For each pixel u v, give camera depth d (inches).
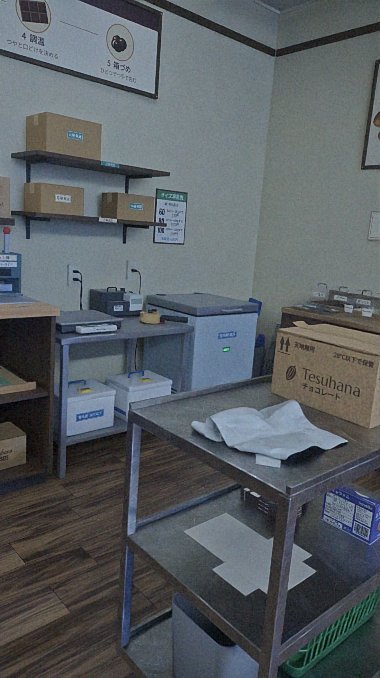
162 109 122.34
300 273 142.33
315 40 132.56
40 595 66.81
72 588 68.49
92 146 101.18
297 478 36.14
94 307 116.77
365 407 46.94
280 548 34.57
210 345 117.65
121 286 124.61
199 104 129.27
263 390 55.96
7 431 93.90
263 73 141.63
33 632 60.84
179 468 104.79
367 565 47.48
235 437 41.44
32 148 99.01
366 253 126.98
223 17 128.86
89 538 79.48
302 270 141.74
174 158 127.48
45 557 74.30
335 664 51.55
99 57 108.81
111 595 67.73
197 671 45.55
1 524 81.42
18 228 105.14
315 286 138.94
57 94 105.02
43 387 91.85
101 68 109.58
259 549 48.48
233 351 123.30
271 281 150.31
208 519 52.95
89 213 115.06
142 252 126.72
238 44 133.76
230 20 130.50
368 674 50.70
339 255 132.69
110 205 110.65
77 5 103.61
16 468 92.42
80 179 112.01
